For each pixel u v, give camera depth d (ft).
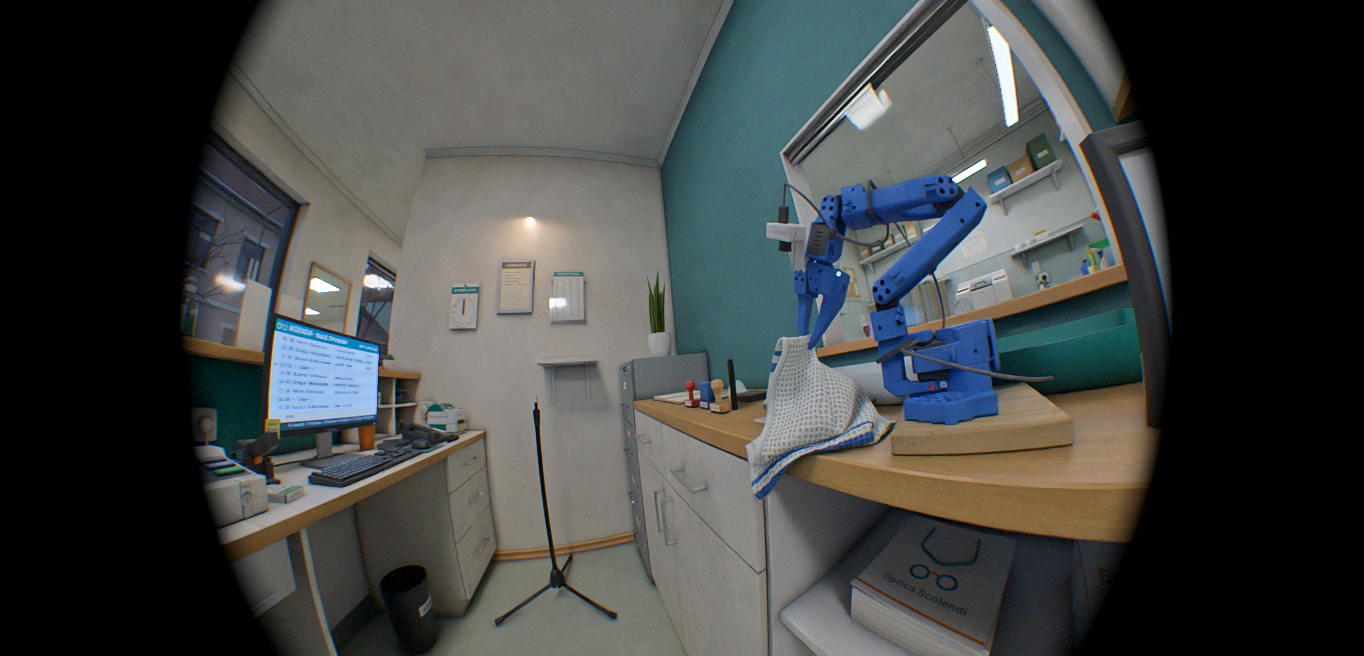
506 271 4.871
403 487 2.268
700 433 1.589
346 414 1.615
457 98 3.655
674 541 2.091
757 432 1.173
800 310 1.045
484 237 4.833
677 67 4.321
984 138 4.714
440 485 2.528
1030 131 3.221
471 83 3.513
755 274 3.222
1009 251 4.540
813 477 0.735
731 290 3.777
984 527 0.760
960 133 4.969
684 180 5.367
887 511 1.382
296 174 2.273
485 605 2.453
